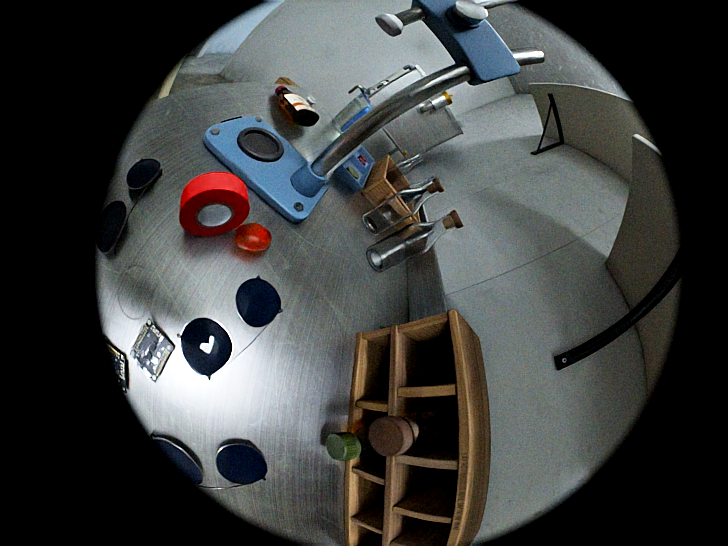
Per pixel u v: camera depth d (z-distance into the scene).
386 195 0.419
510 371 0.198
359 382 0.184
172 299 0.062
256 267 0.146
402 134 0.660
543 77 0.413
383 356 0.241
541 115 0.323
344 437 0.104
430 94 0.128
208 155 0.105
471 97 1.137
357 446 0.100
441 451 0.097
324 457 0.099
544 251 0.259
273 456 0.065
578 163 0.251
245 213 0.118
